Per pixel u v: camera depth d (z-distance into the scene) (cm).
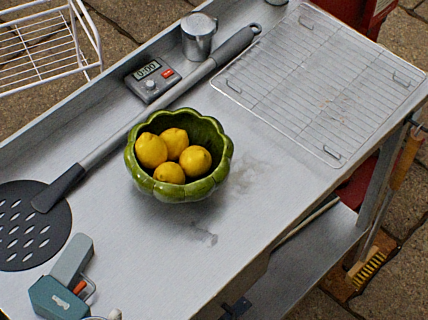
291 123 159.1
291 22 176.8
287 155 154.2
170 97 158.7
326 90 161.2
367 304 228.5
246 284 148.0
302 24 176.0
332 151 155.2
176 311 133.4
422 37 296.0
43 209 143.8
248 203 147.1
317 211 215.4
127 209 145.4
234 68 164.0
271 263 207.3
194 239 142.0
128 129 153.2
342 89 165.1
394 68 165.6
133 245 140.9
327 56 170.8
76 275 134.4
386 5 223.4
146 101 159.4
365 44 169.6
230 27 175.2
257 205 146.9
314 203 148.5
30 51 284.9
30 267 137.2
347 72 168.1
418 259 238.1
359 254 228.5
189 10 300.6
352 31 172.1
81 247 136.5
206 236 142.5
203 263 139.1
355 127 159.0
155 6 301.3
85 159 148.4
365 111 161.7
